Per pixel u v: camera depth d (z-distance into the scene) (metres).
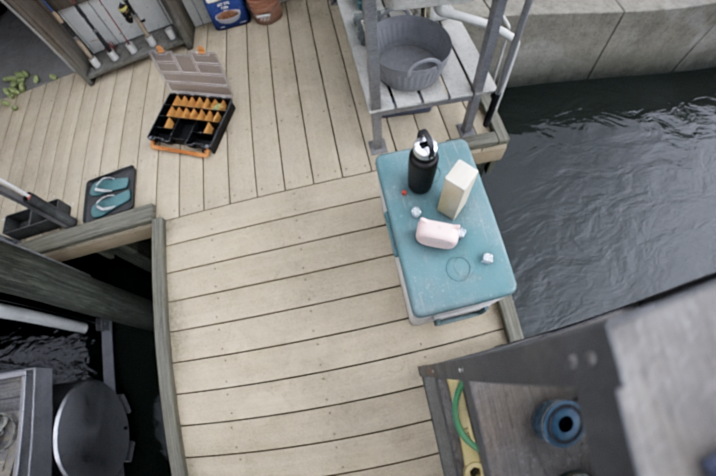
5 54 2.349
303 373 1.422
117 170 1.787
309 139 1.791
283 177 1.739
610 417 0.173
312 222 1.639
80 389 1.768
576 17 2.305
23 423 1.338
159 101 1.968
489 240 1.172
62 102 2.072
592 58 2.755
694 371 0.165
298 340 1.468
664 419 0.159
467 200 1.224
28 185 1.851
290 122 1.835
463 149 1.292
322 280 1.548
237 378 1.425
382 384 1.391
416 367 1.406
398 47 1.581
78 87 2.106
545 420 0.460
